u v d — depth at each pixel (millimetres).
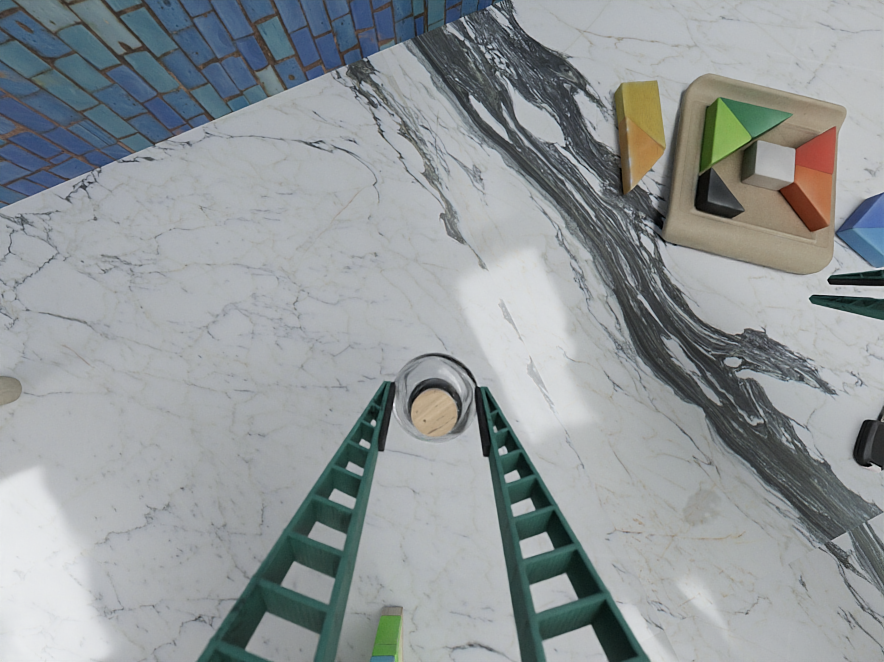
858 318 339
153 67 281
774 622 312
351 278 336
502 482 89
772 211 329
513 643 307
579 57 361
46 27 231
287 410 323
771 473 324
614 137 353
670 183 349
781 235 325
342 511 79
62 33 237
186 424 321
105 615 304
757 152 323
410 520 315
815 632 312
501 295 336
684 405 329
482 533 315
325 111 351
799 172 320
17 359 324
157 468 316
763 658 309
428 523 315
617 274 340
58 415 320
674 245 343
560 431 325
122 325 328
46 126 287
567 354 332
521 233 342
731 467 324
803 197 318
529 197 346
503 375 329
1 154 292
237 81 322
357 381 326
